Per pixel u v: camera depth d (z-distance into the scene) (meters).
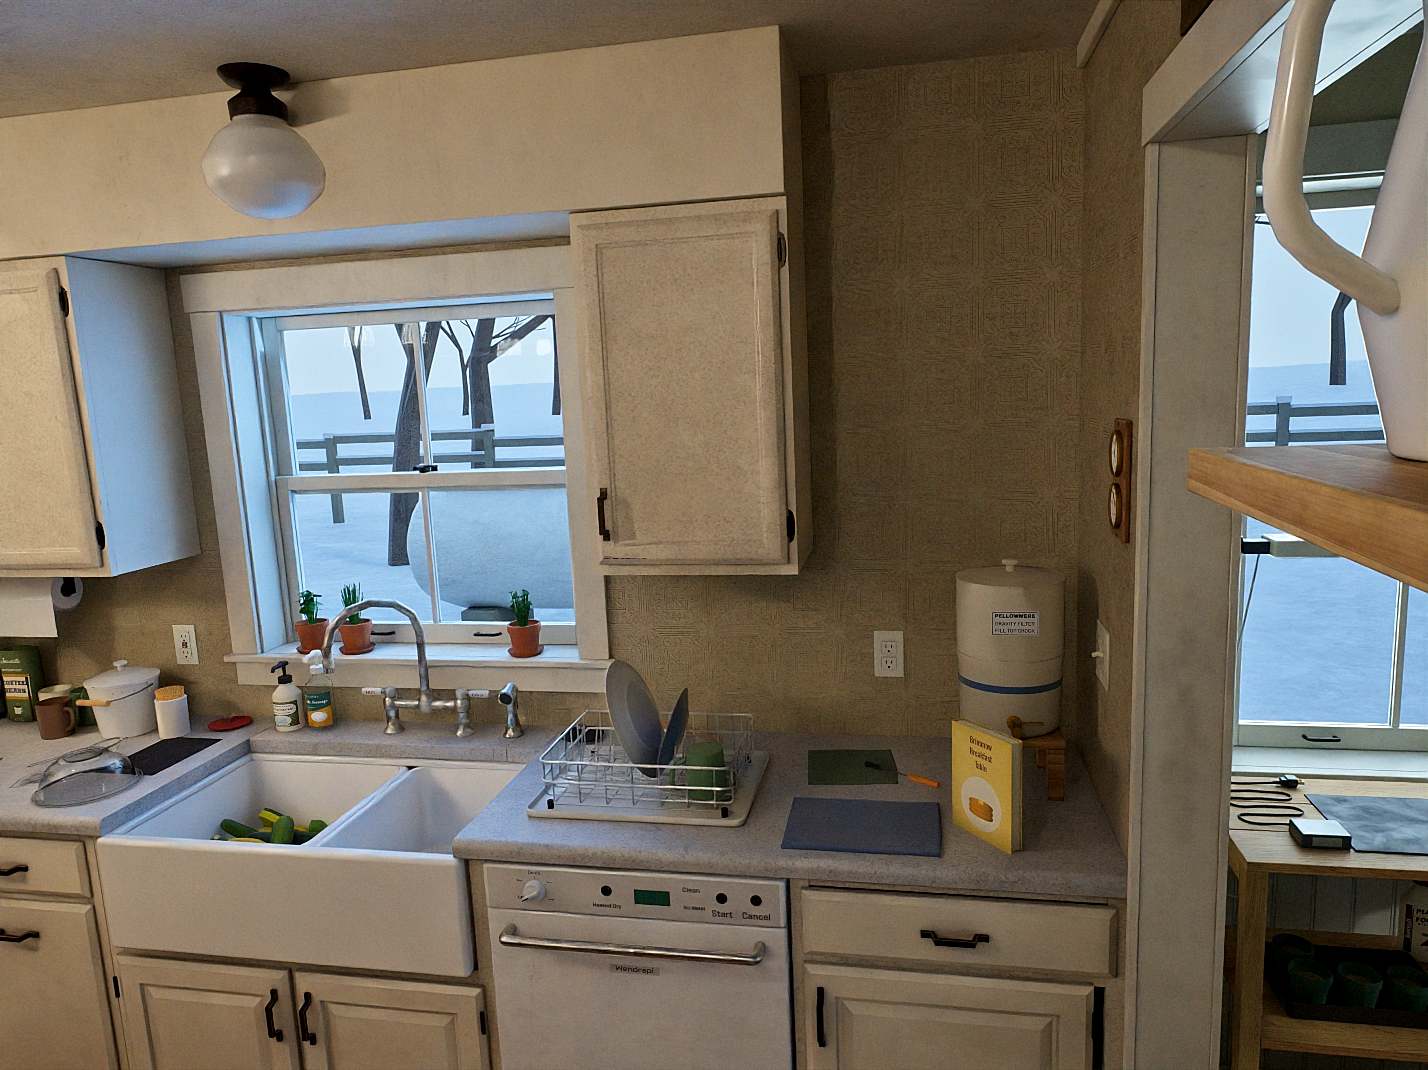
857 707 2.343
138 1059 2.153
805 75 2.129
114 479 2.356
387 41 1.814
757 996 1.817
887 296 2.172
